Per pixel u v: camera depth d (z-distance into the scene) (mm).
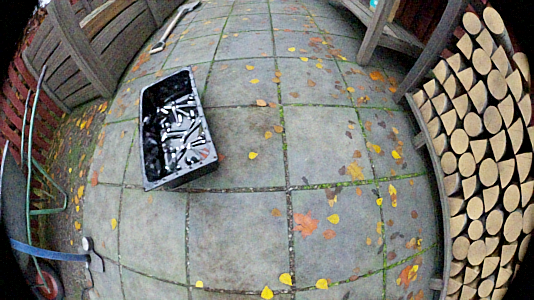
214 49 920
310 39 965
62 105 664
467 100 311
